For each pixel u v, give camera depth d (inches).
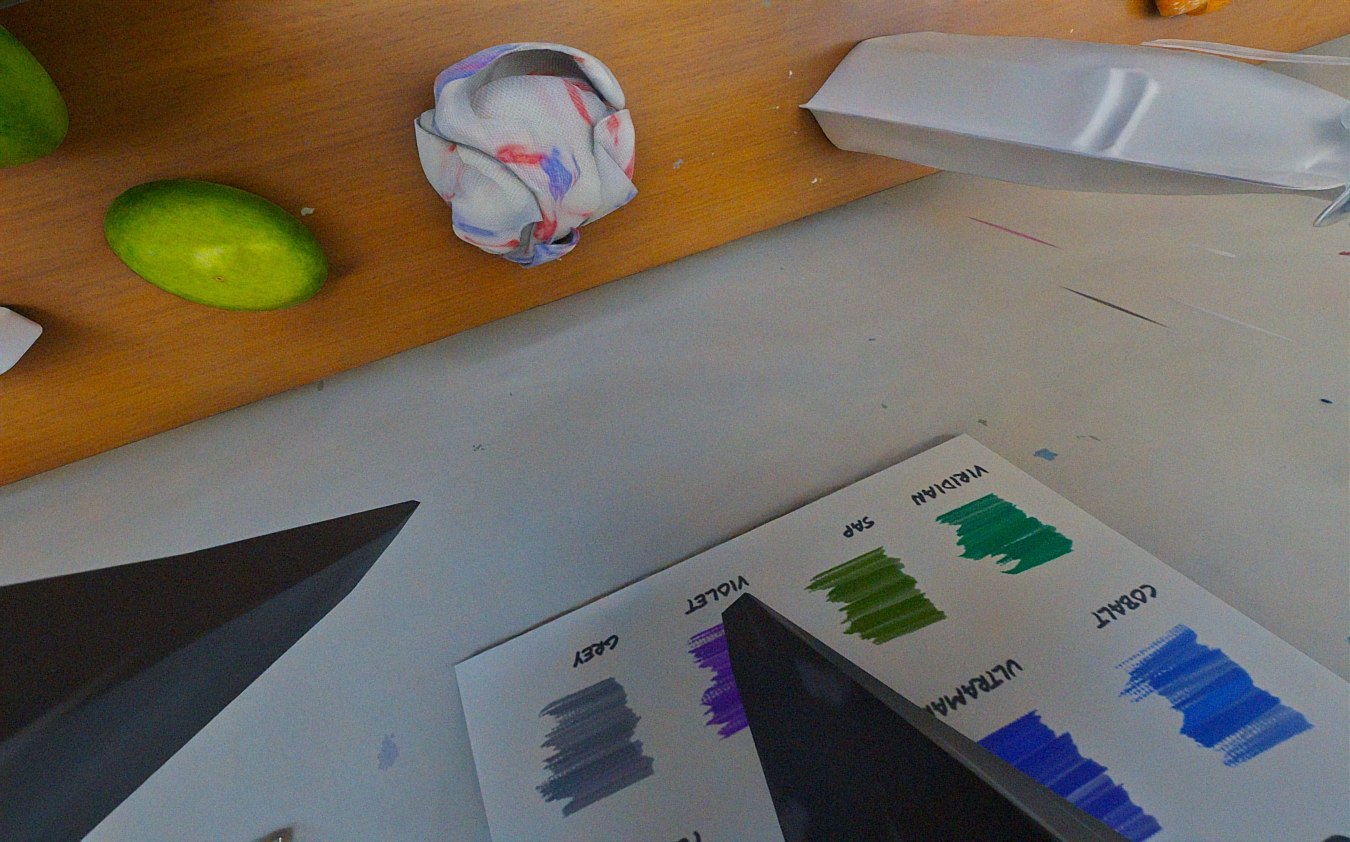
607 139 6.70
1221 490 5.91
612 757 4.90
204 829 5.12
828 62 8.46
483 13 6.12
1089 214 10.80
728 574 6.07
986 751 2.54
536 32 6.49
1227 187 5.37
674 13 6.94
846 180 10.94
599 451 8.09
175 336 7.92
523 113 6.11
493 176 6.43
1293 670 4.53
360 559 2.27
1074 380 7.51
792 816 2.74
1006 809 2.06
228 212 5.63
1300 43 13.42
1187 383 7.12
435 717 5.54
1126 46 6.10
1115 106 5.65
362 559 2.31
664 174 9.00
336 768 5.33
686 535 6.69
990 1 8.72
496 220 6.90
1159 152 5.37
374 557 2.56
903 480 6.62
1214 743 4.27
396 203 7.57
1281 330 7.54
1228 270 8.73
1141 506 5.93
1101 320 8.35
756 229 11.09
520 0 6.16
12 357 6.08
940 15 8.56
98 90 5.38
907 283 10.06
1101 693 4.64
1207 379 7.11
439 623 6.36
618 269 10.46
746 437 7.78
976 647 5.08
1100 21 10.06
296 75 5.91
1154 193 6.14
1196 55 5.59
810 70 8.45
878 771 2.52
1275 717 4.32
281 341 8.74
